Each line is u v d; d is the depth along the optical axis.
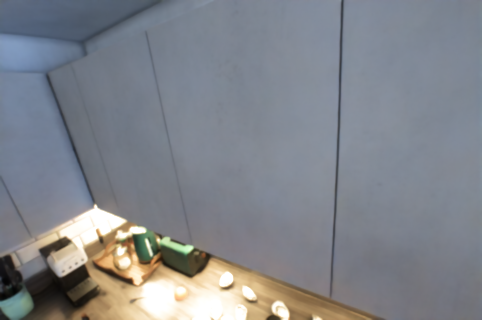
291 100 0.431
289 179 0.493
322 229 0.490
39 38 1.215
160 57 0.575
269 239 0.587
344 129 0.397
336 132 0.406
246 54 0.447
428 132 0.333
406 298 0.439
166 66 0.574
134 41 0.606
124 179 0.909
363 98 0.364
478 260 0.352
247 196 0.576
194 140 0.611
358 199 0.425
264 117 0.474
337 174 0.450
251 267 0.666
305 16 0.368
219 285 1.193
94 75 0.770
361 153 0.395
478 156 0.311
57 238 1.358
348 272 0.492
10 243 0.908
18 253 1.202
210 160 0.604
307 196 0.483
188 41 0.511
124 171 0.886
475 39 0.275
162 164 0.729
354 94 0.369
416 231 0.388
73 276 1.210
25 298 1.124
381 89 0.347
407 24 0.305
